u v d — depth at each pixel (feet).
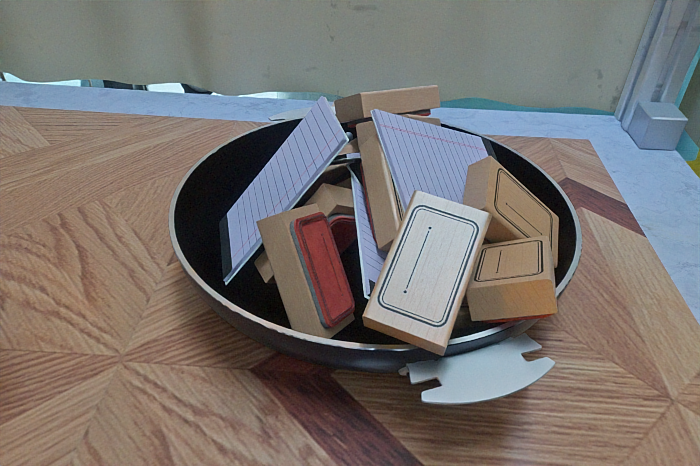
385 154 1.146
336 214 1.153
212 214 1.431
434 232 0.972
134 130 1.959
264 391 1.119
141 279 1.365
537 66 2.125
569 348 1.234
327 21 2.098
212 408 1.085
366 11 2.036
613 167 1.865
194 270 1.101
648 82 1.958
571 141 1.994
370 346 0.959
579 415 1.100
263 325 0.991
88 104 2.113
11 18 2.105
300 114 1.714
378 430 1.058
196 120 2.035
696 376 1.187
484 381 0.942
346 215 1.176
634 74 2.029
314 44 2.159
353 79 2.194
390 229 1.081
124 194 1.649
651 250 1.516
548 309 0.955
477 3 2.048
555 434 1.065
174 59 2.237
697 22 1.835
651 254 1.503
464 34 2.100
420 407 1.101
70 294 1.318
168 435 1.038
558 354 1.219
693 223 1.627
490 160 1.192
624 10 2.003
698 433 1.080
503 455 1.027
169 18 2.144
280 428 1.055
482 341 0.993
